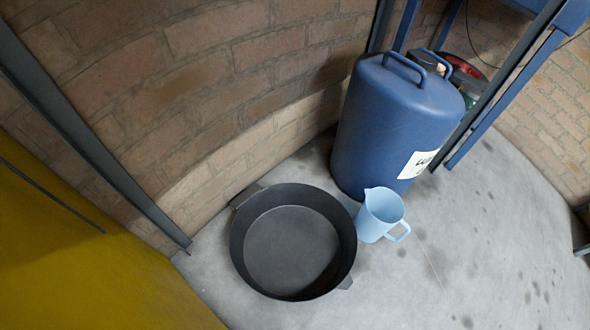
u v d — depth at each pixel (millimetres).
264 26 294
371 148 482
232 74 345
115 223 347
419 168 505
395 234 658
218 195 606
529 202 754
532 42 225
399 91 337
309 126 704
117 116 242
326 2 318
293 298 576
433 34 797
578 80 411
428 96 332
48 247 120
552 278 613
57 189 190
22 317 65
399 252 638
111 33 149
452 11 591
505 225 694
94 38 139
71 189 235
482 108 449
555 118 608
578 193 699
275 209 672
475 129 562
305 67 461
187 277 597
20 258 84
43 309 83
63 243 146
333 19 374
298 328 559
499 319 560
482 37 631
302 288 592
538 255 651
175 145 374
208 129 409
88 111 200
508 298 586
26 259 89
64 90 154
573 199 744
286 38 349
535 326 543
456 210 703
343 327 561
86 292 138
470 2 534
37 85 120
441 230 670
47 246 120
